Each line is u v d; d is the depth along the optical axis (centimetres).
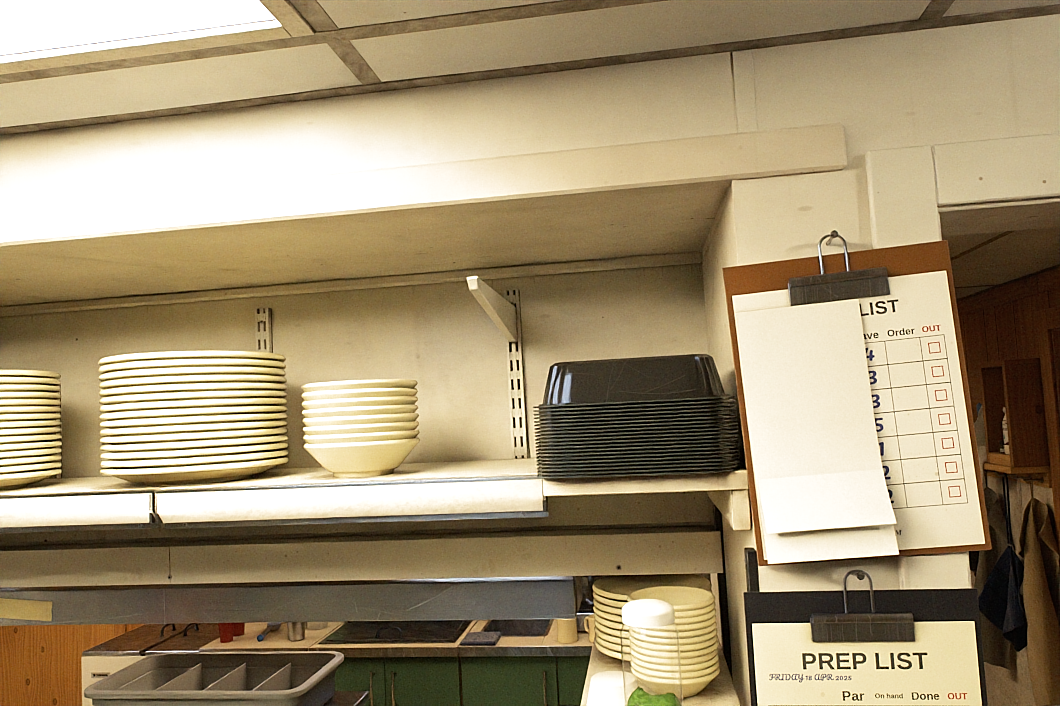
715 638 103.4
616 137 89.0
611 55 87.3
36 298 141.7
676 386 88.0
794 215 85.6
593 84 89.8
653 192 90.1
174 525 104.8
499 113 91.2
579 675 317.5
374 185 92.1
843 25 83.2
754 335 83.4
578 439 88.0
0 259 109.6
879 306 82.1
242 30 77.4
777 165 85.3
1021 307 284.2
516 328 132.5
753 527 86.4
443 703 325.1
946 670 79.1
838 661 80.7
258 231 101.3
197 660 201.1
